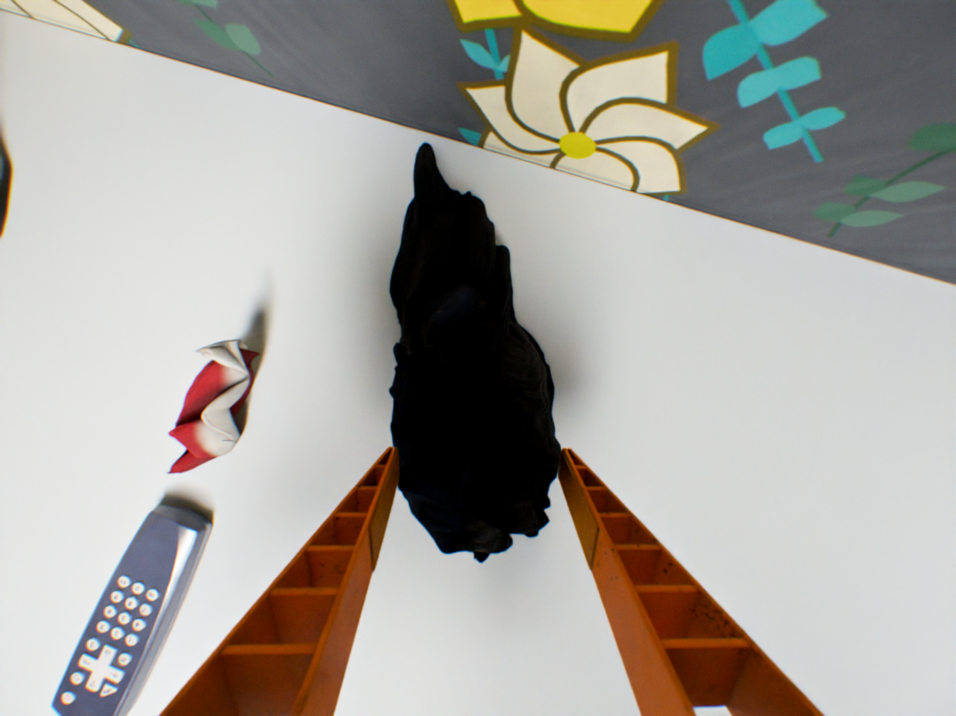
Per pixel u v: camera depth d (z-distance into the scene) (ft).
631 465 0.896
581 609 0.880
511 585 0.883
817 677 0.871
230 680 0.310
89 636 0.812
